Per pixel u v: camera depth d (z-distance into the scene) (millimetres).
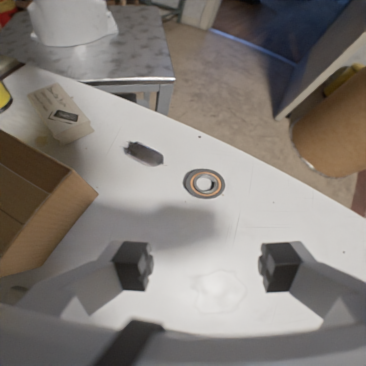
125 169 184
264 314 158
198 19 1487
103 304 59
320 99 1469
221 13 1817
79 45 321
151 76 314
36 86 199
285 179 210
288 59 1625
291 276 60
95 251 155
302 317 161
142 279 66
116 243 74
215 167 200
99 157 183
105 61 313
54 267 144
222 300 157
